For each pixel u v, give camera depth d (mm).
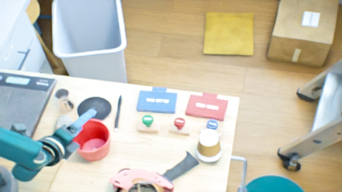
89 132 1323
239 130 2371
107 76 2252
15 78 1459
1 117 1353
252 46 2670
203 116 1373
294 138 2334
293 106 2443
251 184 1936
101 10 2352
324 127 1929
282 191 1998
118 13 2193
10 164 1304
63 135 1019
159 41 2736
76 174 1292
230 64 2618
